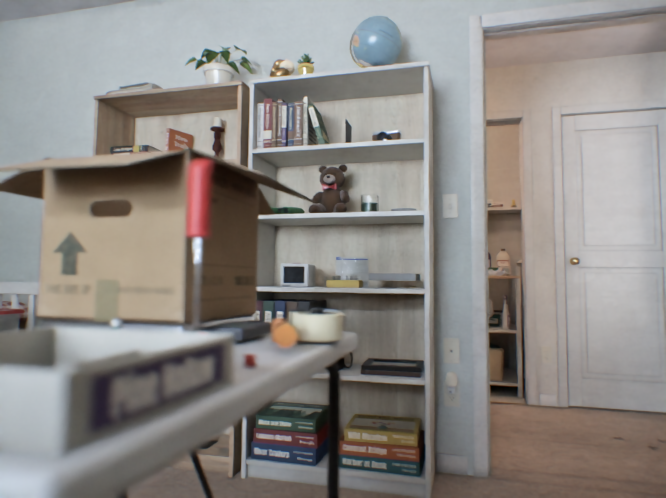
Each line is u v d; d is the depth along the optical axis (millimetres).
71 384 330
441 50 2353
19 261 2907
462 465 2178
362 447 2027
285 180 2485
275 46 2581
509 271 4280
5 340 558
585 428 2897
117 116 2602
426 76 2043
